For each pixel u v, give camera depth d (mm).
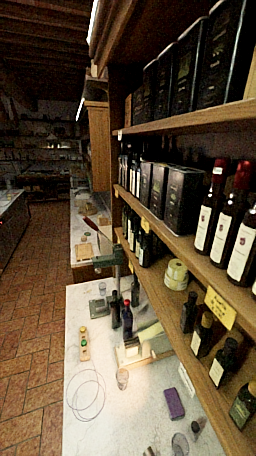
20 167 6033
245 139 512
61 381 1582
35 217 4934
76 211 2929
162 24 608
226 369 422
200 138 688
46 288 2574
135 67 961
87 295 1336
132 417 748
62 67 3095
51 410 1411
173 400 785
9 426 1328
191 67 430
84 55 2675
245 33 315
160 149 1004
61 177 5944
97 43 794
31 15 1755
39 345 1856
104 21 631
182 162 816
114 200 1235
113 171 1155
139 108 793
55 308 2270
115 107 1016
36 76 3491
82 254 1778
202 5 521
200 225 433
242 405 373
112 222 1297
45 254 3341
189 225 533
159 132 641
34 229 4269
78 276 1743
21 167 6042
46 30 2017
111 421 736
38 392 1510
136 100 819
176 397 795
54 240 3816
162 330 901
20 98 3894
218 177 380
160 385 849
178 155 841
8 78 2798
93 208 2989
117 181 1188
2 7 1674
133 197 915
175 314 658
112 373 889
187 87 451
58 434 1296
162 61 543
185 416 754
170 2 512
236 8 311
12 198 3541
